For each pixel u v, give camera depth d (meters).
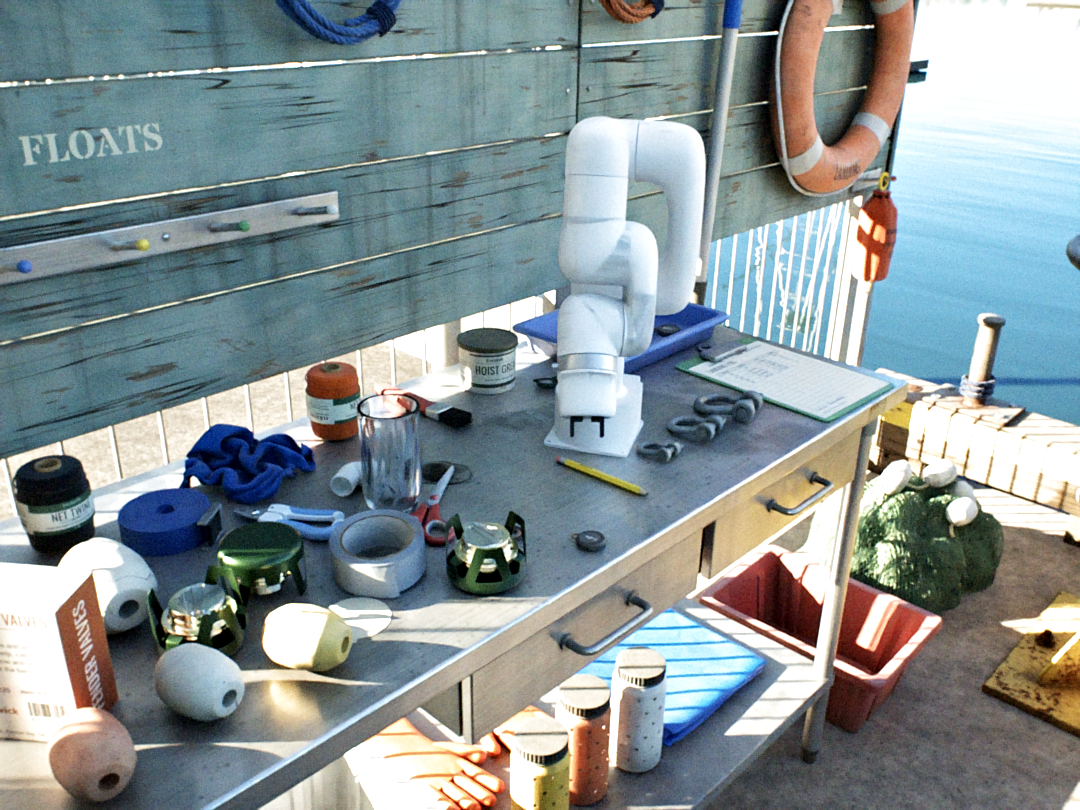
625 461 1.469
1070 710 2.264
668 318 2.018
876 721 2.248
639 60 1.951
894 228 2.775
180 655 0.948
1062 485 2.907
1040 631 2.530
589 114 1.891
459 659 1.057
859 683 2.083
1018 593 2.720
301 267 1.520
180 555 1.215
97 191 1.261
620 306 1.277
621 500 1.363
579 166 1.224
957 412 3.075
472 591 1.148
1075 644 2.294
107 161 1.259
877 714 2.269
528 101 1.763
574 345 1.261
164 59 1.274
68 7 1.174
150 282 1.349
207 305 1.421
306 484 1.383
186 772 0.897
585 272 1.252
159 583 1.161
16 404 1.266
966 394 3.076
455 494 1.368
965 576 2.682
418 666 1.037
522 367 1.792
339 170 1.519
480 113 1.689
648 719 1.727
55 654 0.881
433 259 1.709
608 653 2.058
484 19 1.637
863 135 2.552
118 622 1.040
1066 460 2.877
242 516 1.302
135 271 1.329
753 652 2.095
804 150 2.328
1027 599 2.695
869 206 2.763
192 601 1.036
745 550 1.553
